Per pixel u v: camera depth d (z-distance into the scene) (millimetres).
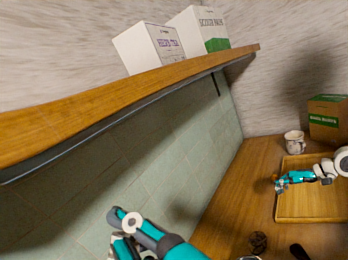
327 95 747
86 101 145
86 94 145
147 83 206
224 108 913
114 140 397
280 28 726
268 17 715
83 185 335
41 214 274
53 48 300
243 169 870
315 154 744
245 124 1093
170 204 559
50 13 301
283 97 915
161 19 534
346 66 730
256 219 607
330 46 707
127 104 183
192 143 668
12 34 263
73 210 317
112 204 390
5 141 105
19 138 109
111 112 167
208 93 776
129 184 432
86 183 340
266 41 774
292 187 659
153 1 507
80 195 329
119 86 173
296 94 882
